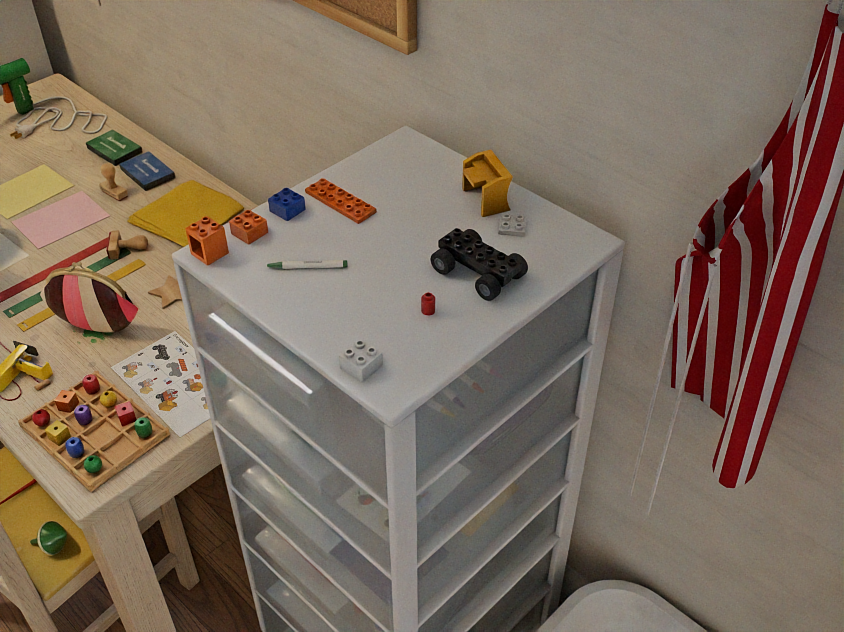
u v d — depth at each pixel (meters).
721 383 1.164
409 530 1.080
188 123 1.877
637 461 1.267
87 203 1.751
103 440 1.339
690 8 0.961
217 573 1.803
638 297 1.223
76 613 1.743
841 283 0.997
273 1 1.466
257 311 1.041
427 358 0.988
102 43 1.973
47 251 1.652
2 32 1.998
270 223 1.155
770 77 0.936
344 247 1.121
